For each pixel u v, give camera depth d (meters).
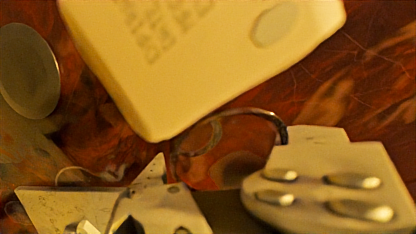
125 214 0.052
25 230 0.292
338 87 0.087
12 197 0.242
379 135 0.093
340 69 0.083
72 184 0.189
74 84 0.125
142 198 0.056
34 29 0.112
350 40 0.077
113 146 0.146
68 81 0.125
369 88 0.084
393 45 0.075
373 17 0.072
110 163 0.157
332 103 0.091
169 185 0.057
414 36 0.072
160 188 0.058
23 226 0.285
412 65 0.076
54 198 0.193
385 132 0.091
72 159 0.168
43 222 0.232
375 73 0.081
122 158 0.150
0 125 0.170
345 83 0.085
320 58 0.083
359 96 0.086
